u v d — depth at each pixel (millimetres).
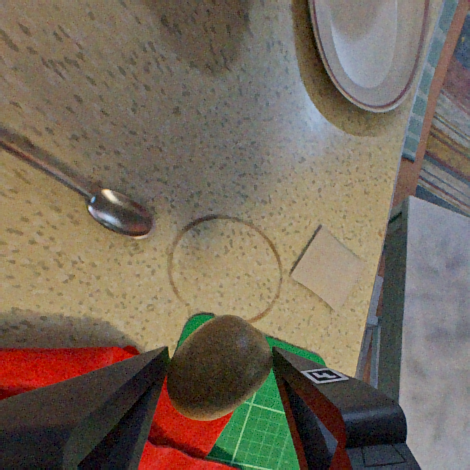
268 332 261
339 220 291
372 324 1187
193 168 242
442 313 404
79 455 64
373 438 79
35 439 59
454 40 1560
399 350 382
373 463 75
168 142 236
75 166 215
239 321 125
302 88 282
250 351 117
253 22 267
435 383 395
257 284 259
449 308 409
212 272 245
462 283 420
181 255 237
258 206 262
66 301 208
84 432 65
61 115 216
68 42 223
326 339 281
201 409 116
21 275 202
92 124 221
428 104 1522
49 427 61
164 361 127
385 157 315
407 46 314
